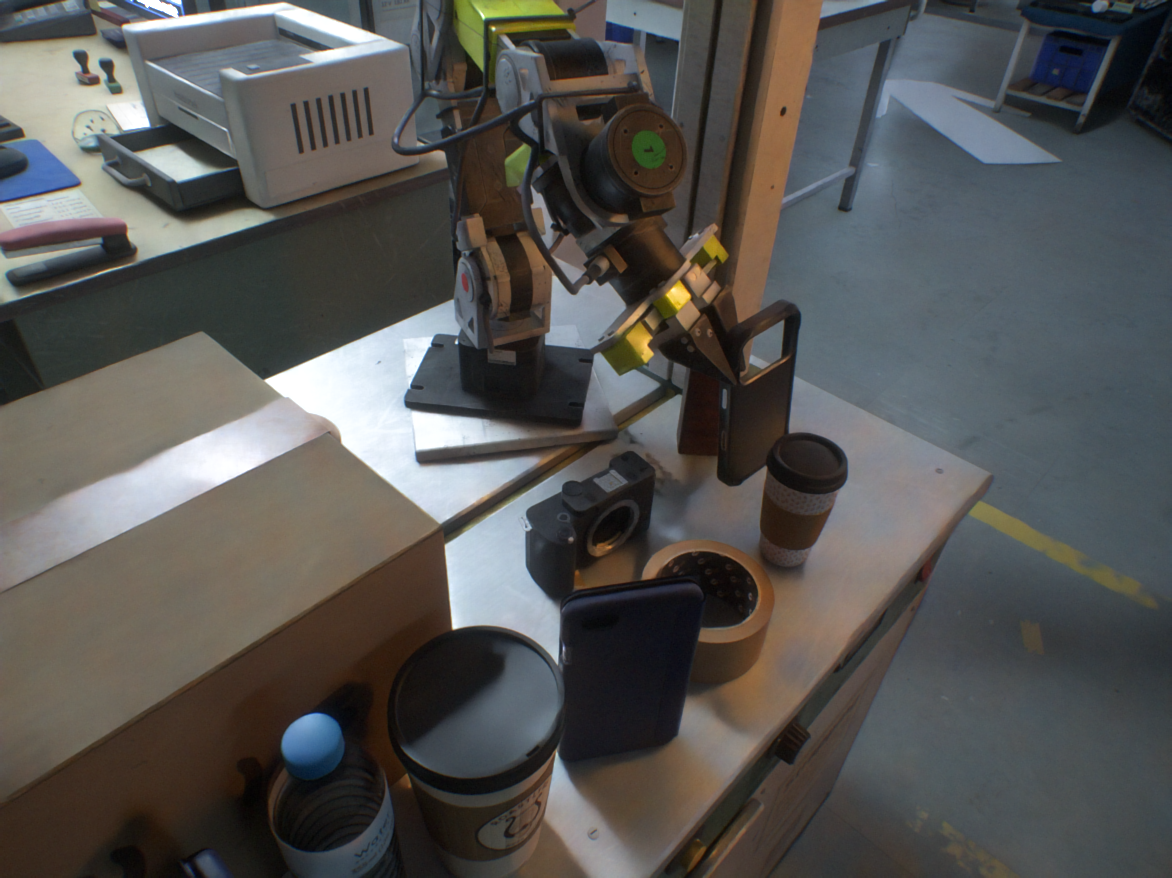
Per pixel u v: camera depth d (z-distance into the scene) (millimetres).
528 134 554
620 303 1034
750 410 659
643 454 808
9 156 1228
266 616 392
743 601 647
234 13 1331
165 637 380
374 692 472
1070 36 4330
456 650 451
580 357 893
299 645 405
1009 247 2990
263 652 387
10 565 408
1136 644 1610
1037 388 2288
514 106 558
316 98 1162
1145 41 4095
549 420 812
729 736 575
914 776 1373
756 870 988
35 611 388
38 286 999
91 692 356
